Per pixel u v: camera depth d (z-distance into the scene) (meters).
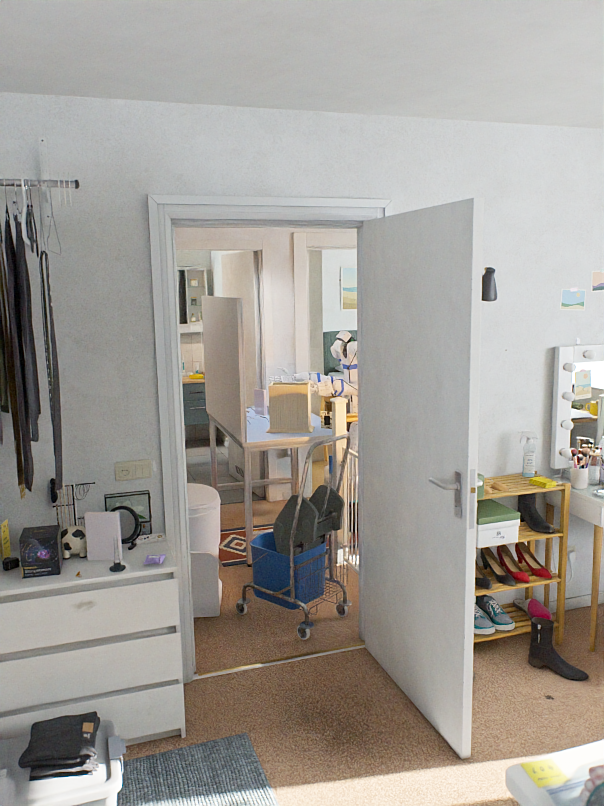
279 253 5.520
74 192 2.733
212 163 2.878
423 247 2.619
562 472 3.635
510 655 3.360
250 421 4.978
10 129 2.631
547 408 3.579
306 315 5.651
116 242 2.809
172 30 2.006
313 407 6.997
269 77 2.479
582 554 3.795
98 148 2.735
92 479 2.922
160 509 3.031
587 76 2.539
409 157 3.141
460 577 2.537
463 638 2.548
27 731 2.576
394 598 3.081
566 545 3.368
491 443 3.506
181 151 2.833
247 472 4.373
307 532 3.483
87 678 2.608
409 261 2.729
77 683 2.599
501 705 2.966
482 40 2.137
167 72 2.399
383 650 3.235
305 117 2.969
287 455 5.759
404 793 2.466
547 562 3.654
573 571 3.794
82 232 2.764
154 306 2.868
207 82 2.526
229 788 2.499
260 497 5.923
